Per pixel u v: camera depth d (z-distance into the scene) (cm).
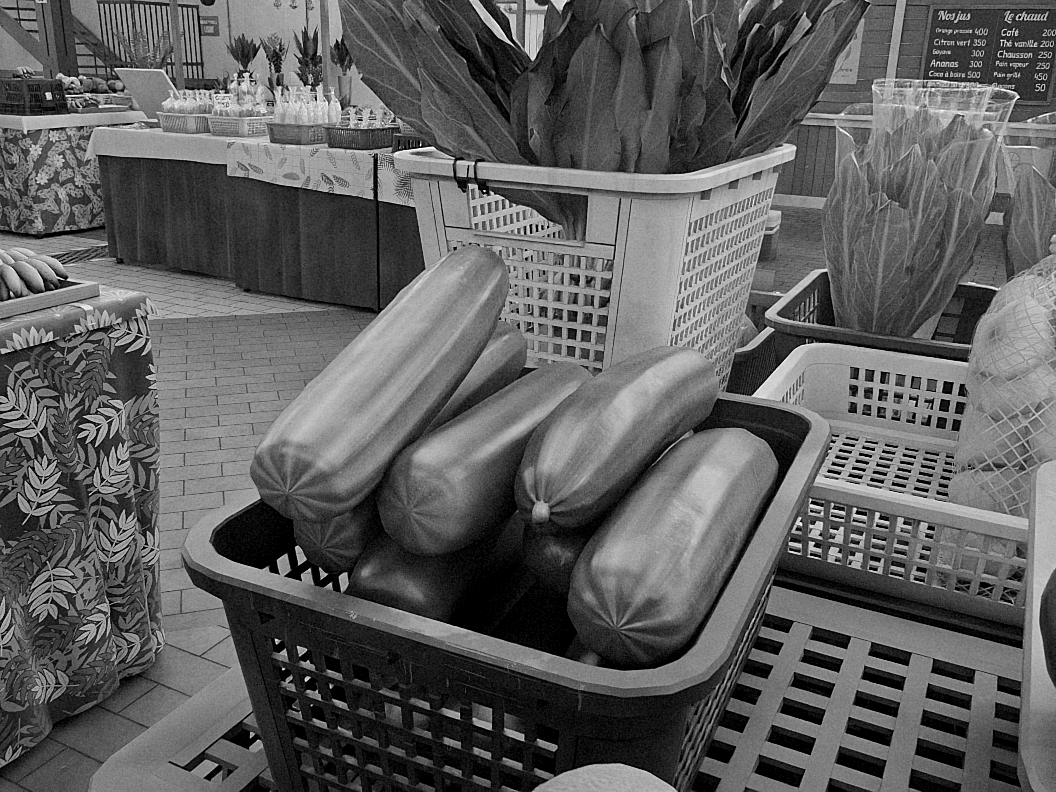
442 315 42.3
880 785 43.9
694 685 30.2
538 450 36.6
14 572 188.2
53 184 720.5
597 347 65.9
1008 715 67.8
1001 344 56.4
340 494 34.6
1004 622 58.4
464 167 64.1
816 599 58.8
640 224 61.2
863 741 46.7
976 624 58.4
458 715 34.3
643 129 60.8
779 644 54.6
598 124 61.6
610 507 37.8
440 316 42.2
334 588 46.6
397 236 519.2
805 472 45.6
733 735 46.9
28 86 739.5
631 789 17.0
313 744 38.6
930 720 58.1
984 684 51.2
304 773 39.6
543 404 44.3
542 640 40.6
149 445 212.8
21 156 701.4
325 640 35.6
